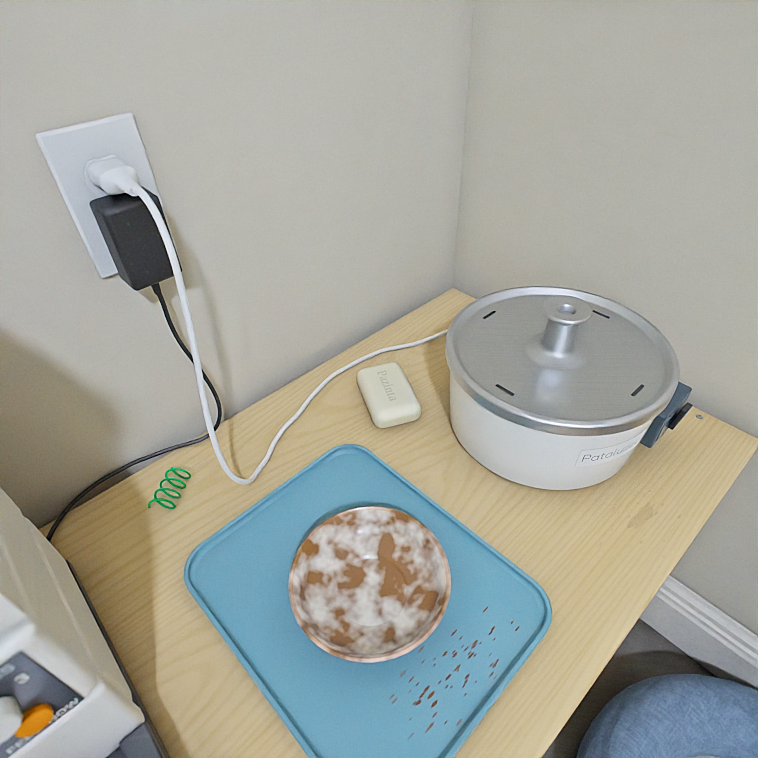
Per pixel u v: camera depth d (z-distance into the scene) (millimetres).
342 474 517
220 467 534
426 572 424
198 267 488
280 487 499
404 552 440
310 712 364
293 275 573
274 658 391
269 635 404
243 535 470
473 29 575
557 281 654
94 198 393
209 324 528
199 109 419
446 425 567
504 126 605
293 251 556
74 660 274
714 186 475
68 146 366
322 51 468
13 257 380
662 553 447
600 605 416
